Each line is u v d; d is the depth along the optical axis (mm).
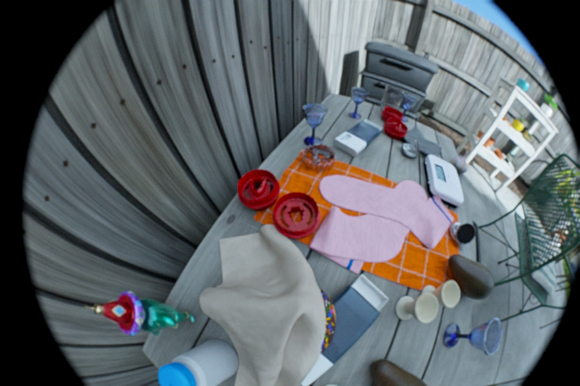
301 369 119
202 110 247
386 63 633
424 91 655
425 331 179
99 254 141
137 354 200
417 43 1008
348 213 287
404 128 414
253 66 295
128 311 92
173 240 297
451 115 1482
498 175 1246
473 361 408
